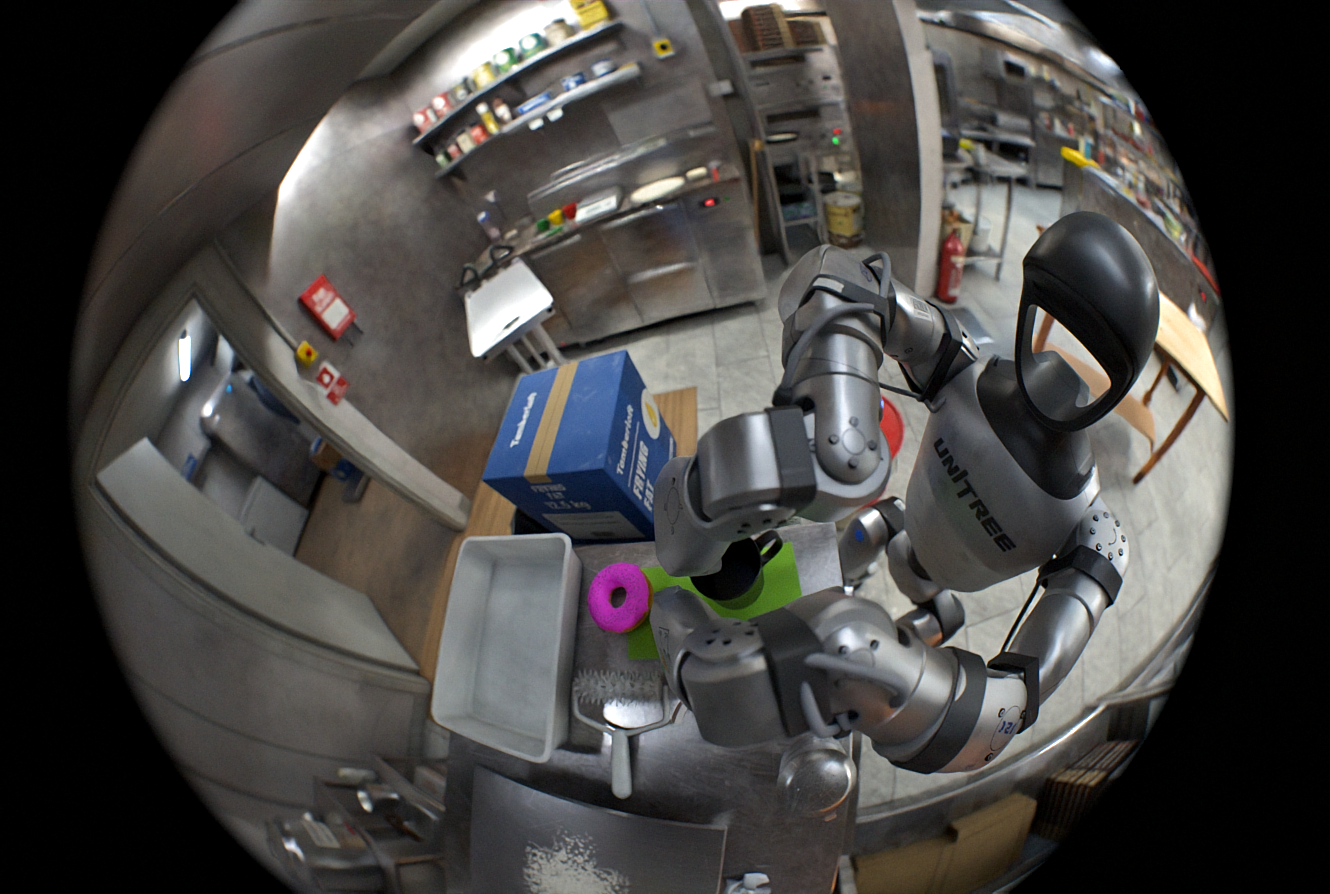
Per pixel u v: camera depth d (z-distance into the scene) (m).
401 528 2.168
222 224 0.532
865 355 0.177
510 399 2.556
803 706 0.106
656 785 0.309
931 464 0.302
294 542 2.728
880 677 0.092
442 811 0.558
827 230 2.494
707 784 0.294
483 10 1.044
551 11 1.140
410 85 1.385
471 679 0.475
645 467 0.681
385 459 1.497
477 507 2.002
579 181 1.821
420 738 1.119
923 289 1.654
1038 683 0.081
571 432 0.597
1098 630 0.386
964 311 1.534
